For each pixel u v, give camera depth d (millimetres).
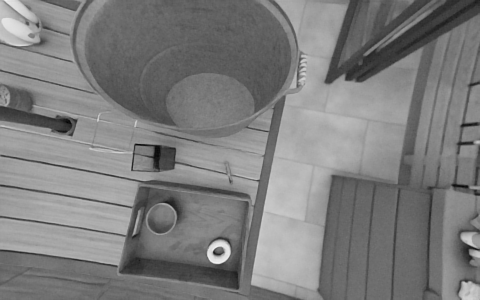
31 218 360
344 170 1096
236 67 339
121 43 242
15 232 358
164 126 182
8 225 359
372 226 749
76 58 191
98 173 371
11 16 355
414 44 815
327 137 1117
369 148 1109
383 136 1115
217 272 329
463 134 873
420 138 1031
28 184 366
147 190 345
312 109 1137
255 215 356
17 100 360
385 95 1140
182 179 365
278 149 1111
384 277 674
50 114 380
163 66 322
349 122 1125
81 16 198
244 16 232
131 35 246
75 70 388
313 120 1128
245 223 316
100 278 882
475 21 968
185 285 345
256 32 241
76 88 389
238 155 369
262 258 1049
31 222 360
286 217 1072
